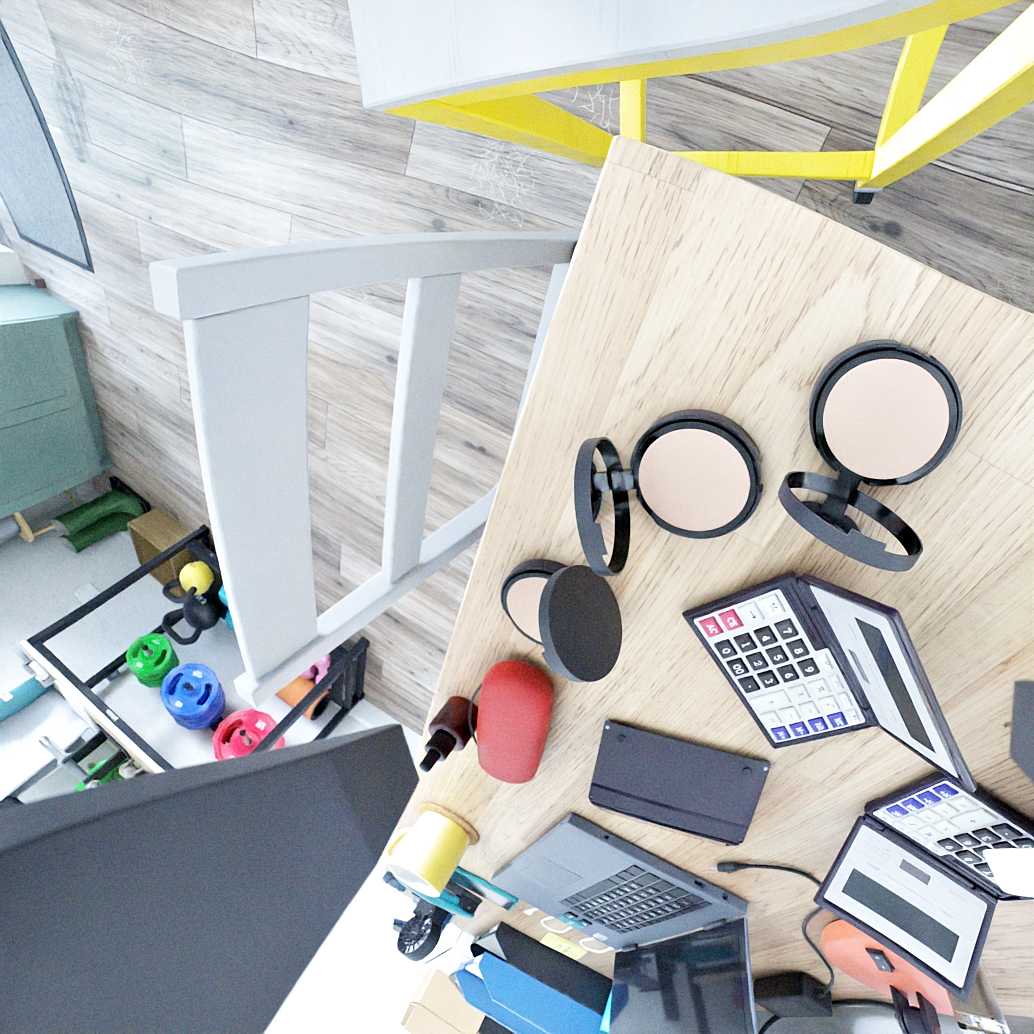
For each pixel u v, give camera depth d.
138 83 1.109
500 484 0.347
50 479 1.946
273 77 0.961
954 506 0.228
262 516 0.356
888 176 0.499
